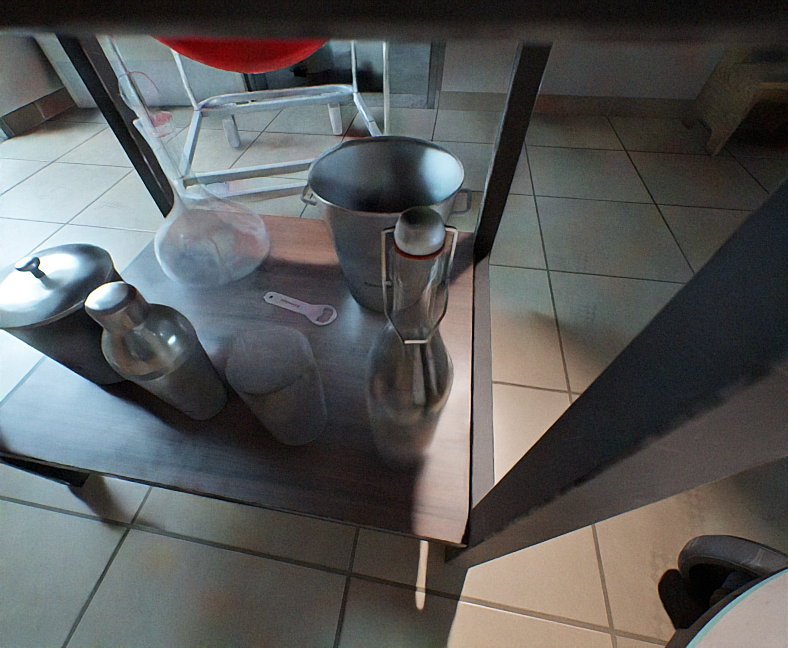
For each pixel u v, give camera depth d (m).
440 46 1.503
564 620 0.504
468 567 0.522
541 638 0.492
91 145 1.537
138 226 1.143
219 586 0.538
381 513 0.396
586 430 0.156
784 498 0.595
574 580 0.532
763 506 0.588
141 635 0.504
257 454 0.442
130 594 0.535
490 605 0.517
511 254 1.009
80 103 1.785
